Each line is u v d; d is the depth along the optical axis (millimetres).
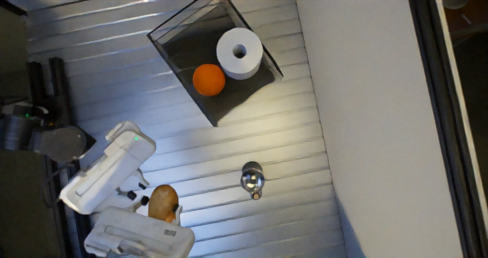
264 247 891
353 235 781
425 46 314
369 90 510
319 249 896
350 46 557
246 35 757
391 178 490
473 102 1799
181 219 894
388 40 415
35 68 881
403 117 415
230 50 756
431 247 405
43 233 1764
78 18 917
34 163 1781
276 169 900
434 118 316
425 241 418
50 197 866
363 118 561
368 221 643
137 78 912
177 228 529
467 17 1358
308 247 891
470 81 1804
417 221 430
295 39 916
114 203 895
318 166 901
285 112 919
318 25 734
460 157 301
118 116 905
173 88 921
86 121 917
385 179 514
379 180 541
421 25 308
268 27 917
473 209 298
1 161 1781
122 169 538
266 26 917
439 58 305
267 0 920
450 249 361
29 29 916
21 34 1237
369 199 611
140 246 493
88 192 529
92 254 877
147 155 547
